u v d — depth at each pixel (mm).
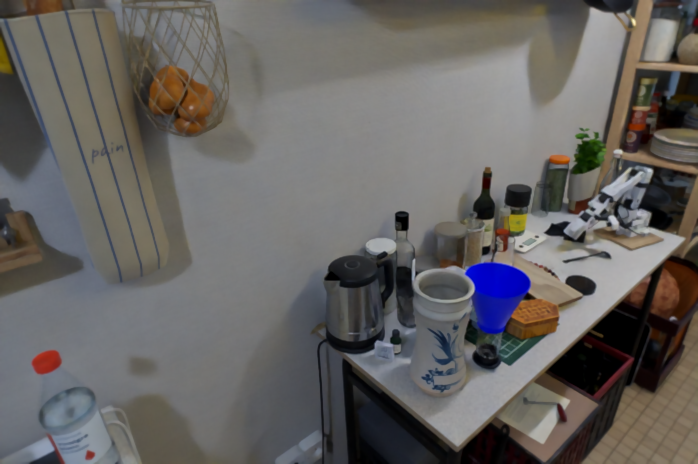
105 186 716
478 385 1071
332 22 990
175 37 799
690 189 3025
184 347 1026
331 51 1013
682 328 2001
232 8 844
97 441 720
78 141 672
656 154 1977
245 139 950
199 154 898
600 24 1746
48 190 752
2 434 835
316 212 1143
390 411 1182
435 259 1433
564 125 1833
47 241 777
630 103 2188
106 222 743
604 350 1732
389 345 1135
